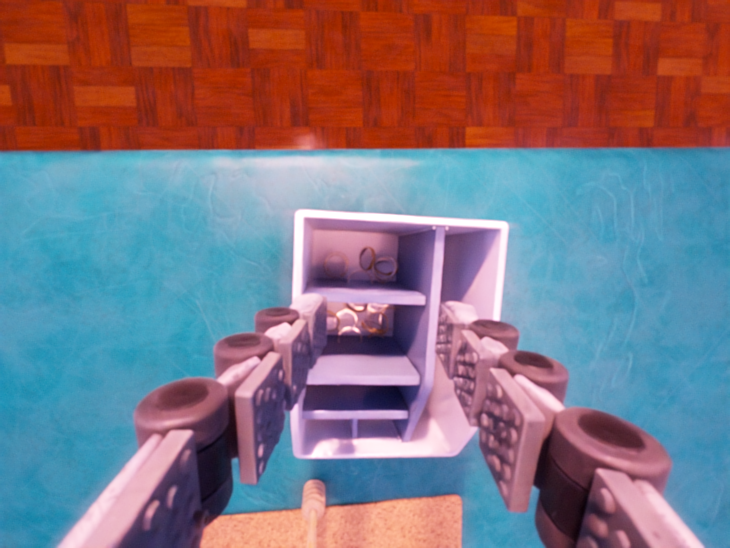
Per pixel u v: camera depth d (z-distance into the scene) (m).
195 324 0.261
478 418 0.081
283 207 0.258
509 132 0.892
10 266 0.244
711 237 0.296
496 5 0.853
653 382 0.305
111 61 0.782
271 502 0.283
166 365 0.262
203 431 0.051
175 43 0.791
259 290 0.263
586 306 0.291
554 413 0.058
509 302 0.284
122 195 0.246
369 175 0.262
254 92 0.820
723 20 0.917
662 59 0.912
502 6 0.855
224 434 0.056
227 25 0.797
